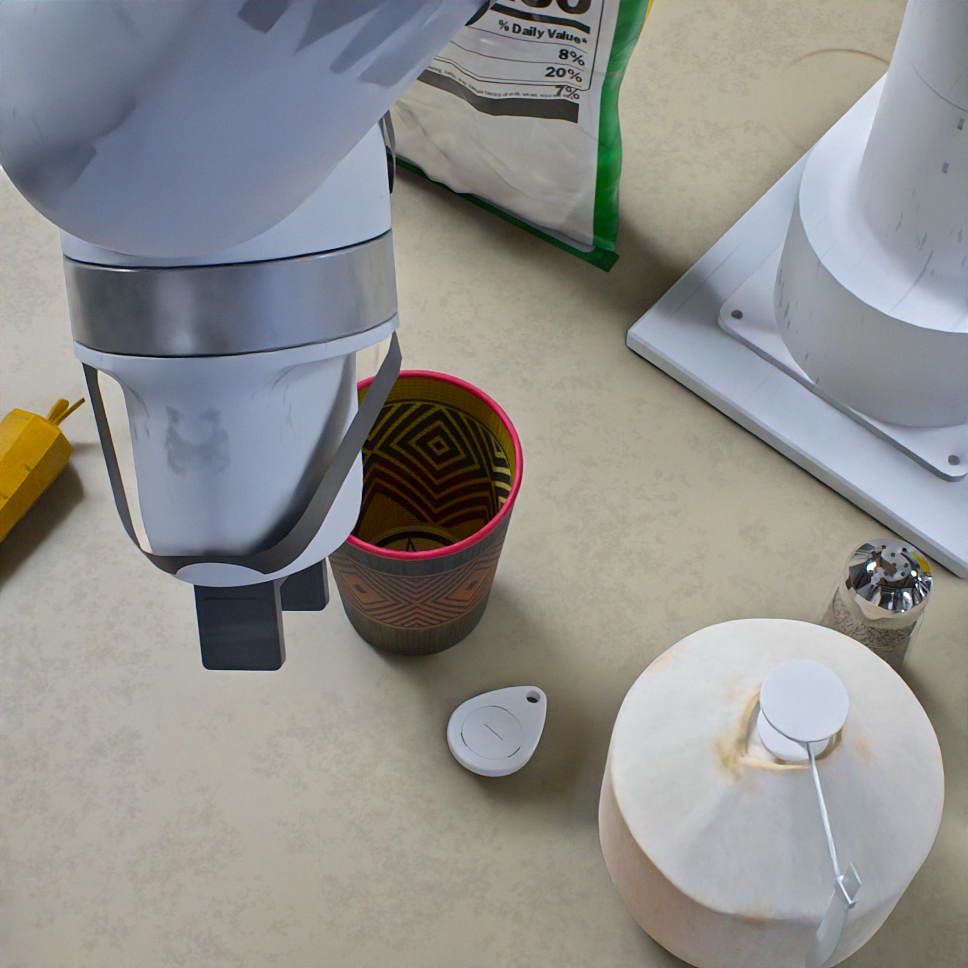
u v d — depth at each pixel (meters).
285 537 0.442
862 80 0.955
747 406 0.841
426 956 0.728
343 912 0.735
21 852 0.743
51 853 0.743
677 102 0.945
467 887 0.742
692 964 0.696
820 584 0.813
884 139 0.751
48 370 0.854
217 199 0.382
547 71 0.802
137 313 0.432
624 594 0.807
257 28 0.365
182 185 0.378
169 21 0.365
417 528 0.813
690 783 0.648
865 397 0.825
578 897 0.741
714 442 0.846
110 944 0.726
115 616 0.795
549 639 0.796
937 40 0.690
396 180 0.915
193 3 0.364
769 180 0.922
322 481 0.447
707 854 0.643
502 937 0.732
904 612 0.717
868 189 0.778
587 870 0.746
